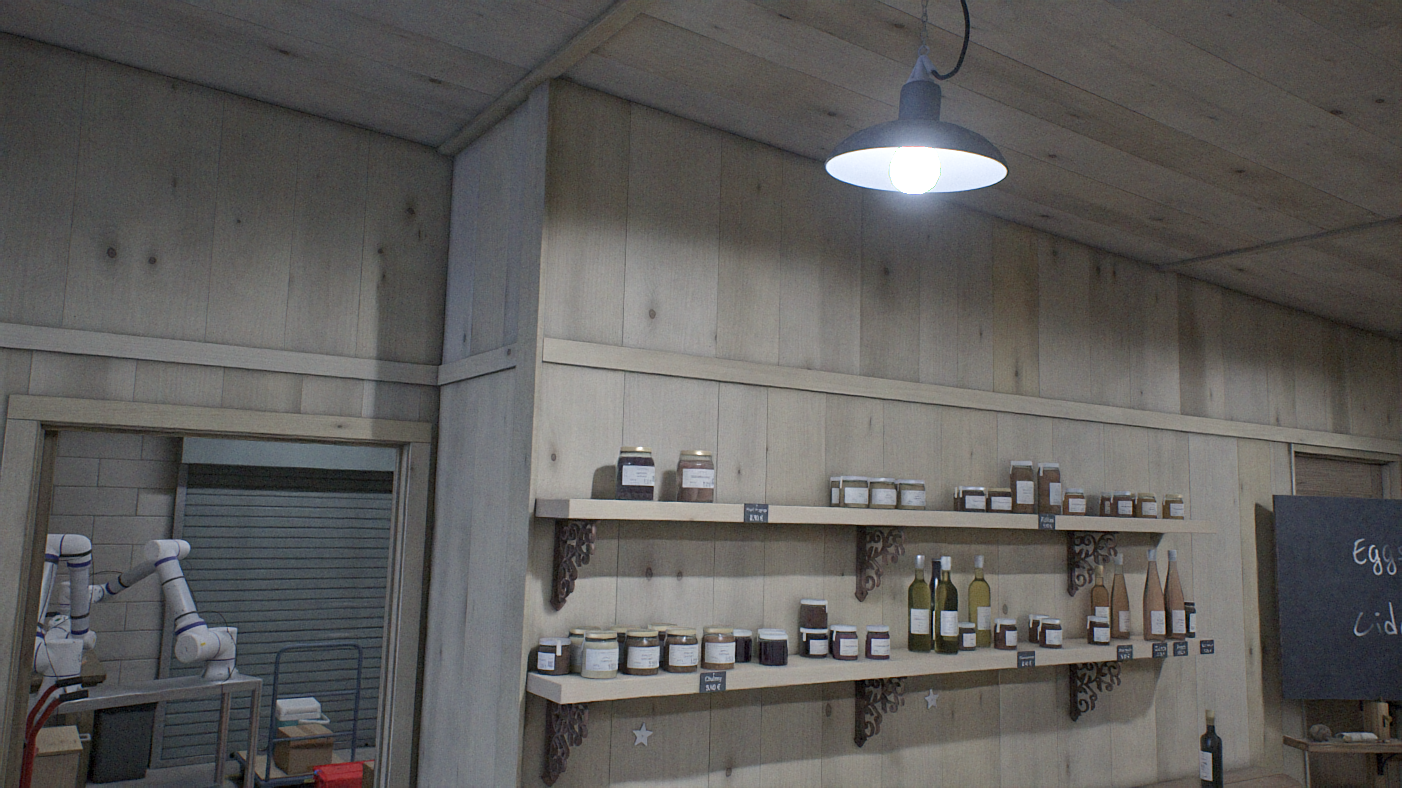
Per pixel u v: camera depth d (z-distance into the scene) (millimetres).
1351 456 5159
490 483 3096
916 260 3688
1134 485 4241
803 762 3241
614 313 3015
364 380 3408
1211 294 4644
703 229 3208
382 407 3431
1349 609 4604
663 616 3018
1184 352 4501
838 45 2678
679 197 3170
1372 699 4572
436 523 3457
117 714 7080
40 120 2989
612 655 2701
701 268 3192
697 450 2920
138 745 7143
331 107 3319
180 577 6146
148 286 3096
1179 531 4008
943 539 3645
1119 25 2496
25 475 2884
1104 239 4119
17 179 2947
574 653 2774
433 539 3467
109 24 2862
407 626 3400
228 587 7765
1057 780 3847
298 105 3323
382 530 8398
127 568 7484
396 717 3358
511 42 2786
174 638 7552
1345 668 4570
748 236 3299
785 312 3353
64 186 3005
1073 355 4105
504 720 2809
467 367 3290
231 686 6100
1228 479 4595
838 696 3337
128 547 7498
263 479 7954
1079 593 4004
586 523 2731
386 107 3286
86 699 5518
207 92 3229
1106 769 3998
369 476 8378
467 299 3398
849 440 3453
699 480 2901
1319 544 4618
